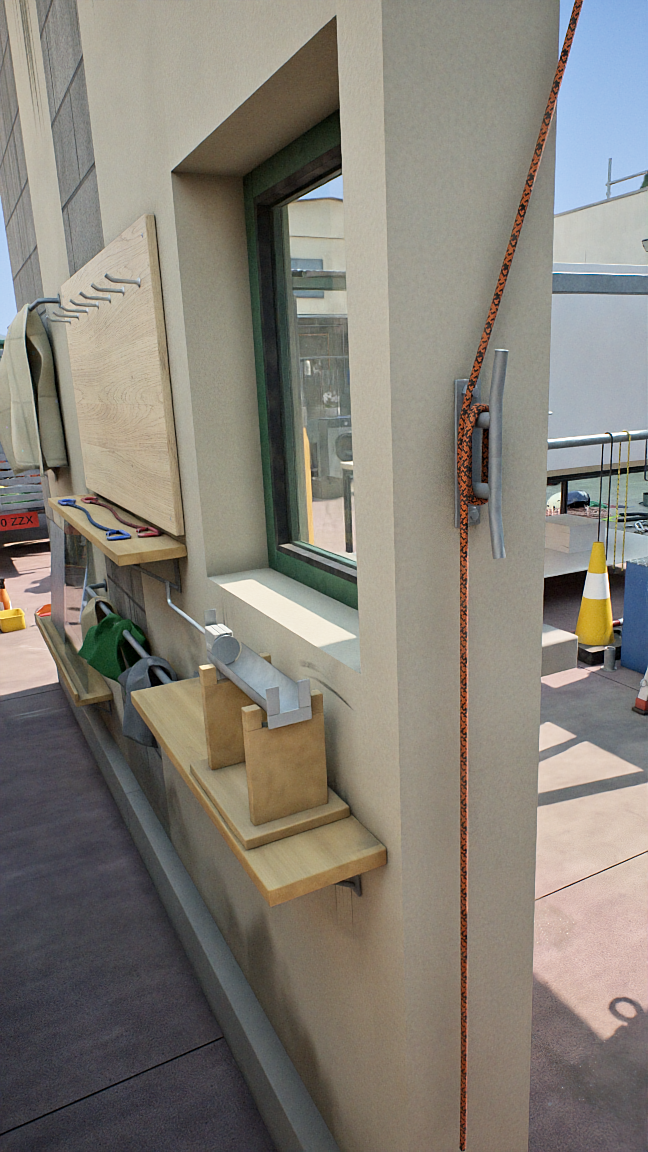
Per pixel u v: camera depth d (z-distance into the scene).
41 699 3.433
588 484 9.133
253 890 1.410
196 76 1.037
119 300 1.536
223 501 1.346
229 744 1.056
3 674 3.765
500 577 0.839
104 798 2.570
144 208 1.348
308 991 1.220
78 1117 1.441
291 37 0.790
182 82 1.087
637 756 2.683
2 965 1.836
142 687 1.611
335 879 0.859
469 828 0.898
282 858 0.875
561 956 1.782
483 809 0.902
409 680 0.811
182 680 1.510
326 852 0.882
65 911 2.017
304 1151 1.207
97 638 1.951
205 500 1.330
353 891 0.995
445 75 0.685
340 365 10.888
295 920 1.222
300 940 1.216
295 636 1.035
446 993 0.939
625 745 2.766
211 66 0.986
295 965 1.258
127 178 1.414
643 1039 1.552
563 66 0.718
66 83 1.736
